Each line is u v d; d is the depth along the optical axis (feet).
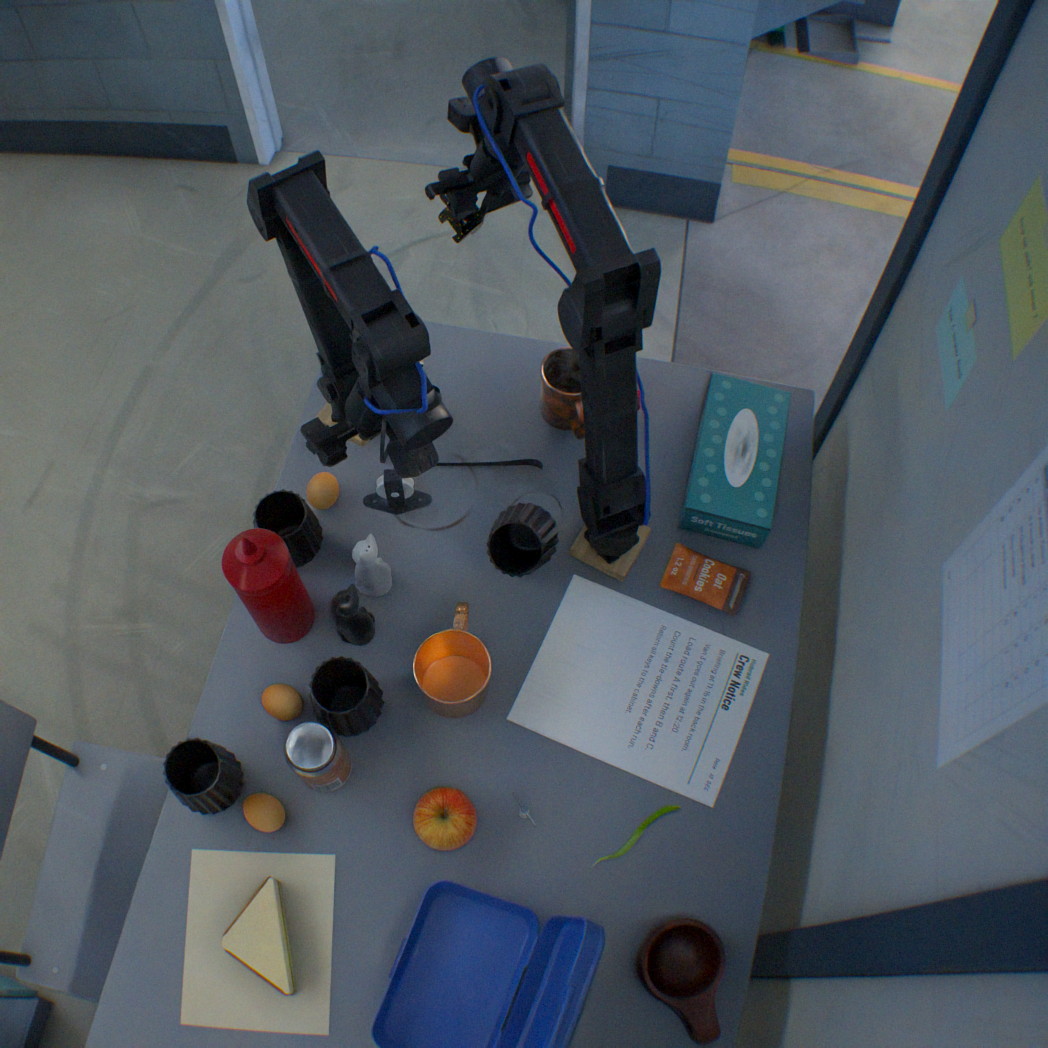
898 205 7.934
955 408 2.886
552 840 3.492
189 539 7.045
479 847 3.513
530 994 3.090
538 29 9.645
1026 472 2.239
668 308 7.591
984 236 2.744
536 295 7.792
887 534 3.455
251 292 8.152
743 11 6.025
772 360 7.242
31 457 7.582
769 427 4.014
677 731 3.630
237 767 3.653
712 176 7.534
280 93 9.508
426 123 9.005
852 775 3.248
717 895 3.303
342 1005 3.271
